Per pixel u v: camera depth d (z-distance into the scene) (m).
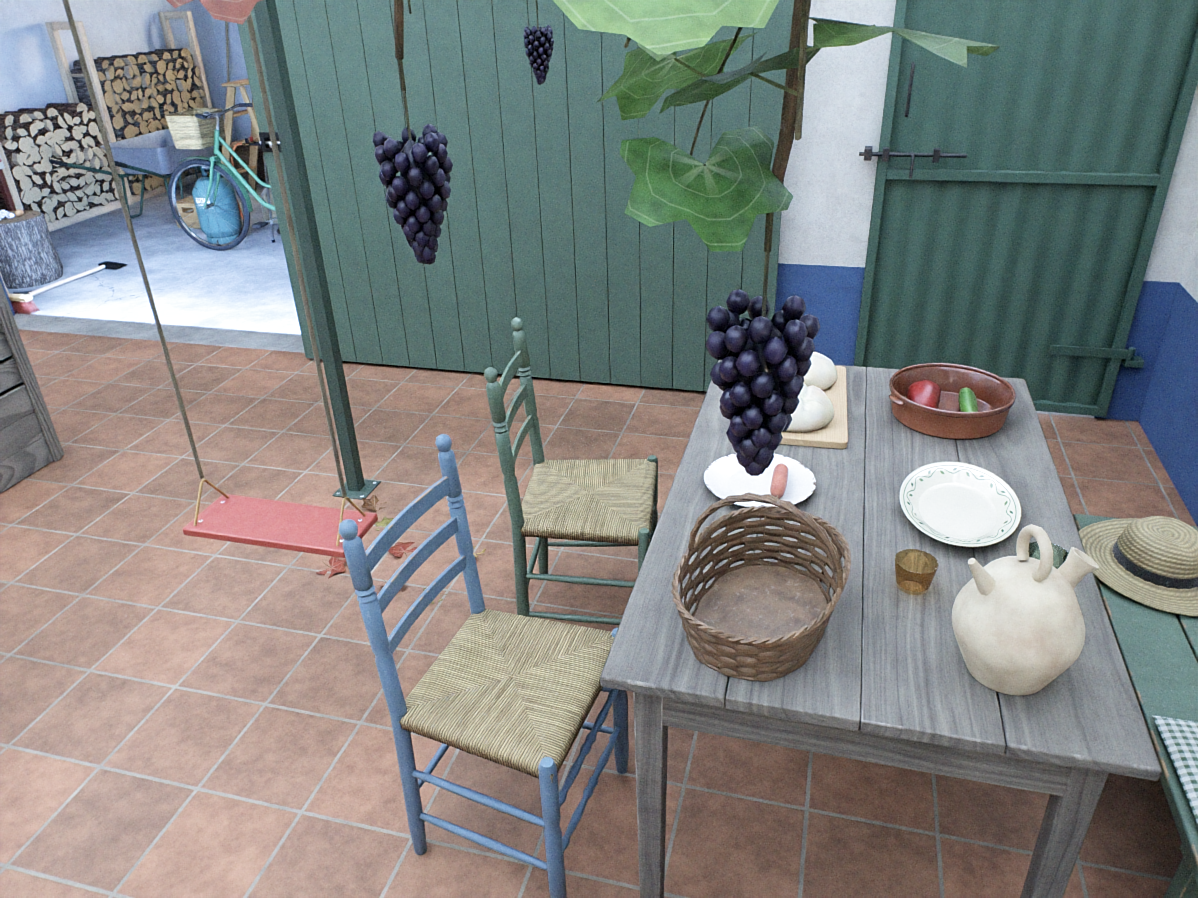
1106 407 3.785
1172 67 3.176
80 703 2.544
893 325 3.891
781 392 0.641
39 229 5.942
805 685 1.464
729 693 1.454
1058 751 1.328
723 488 1.994
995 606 1.366
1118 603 2.093
